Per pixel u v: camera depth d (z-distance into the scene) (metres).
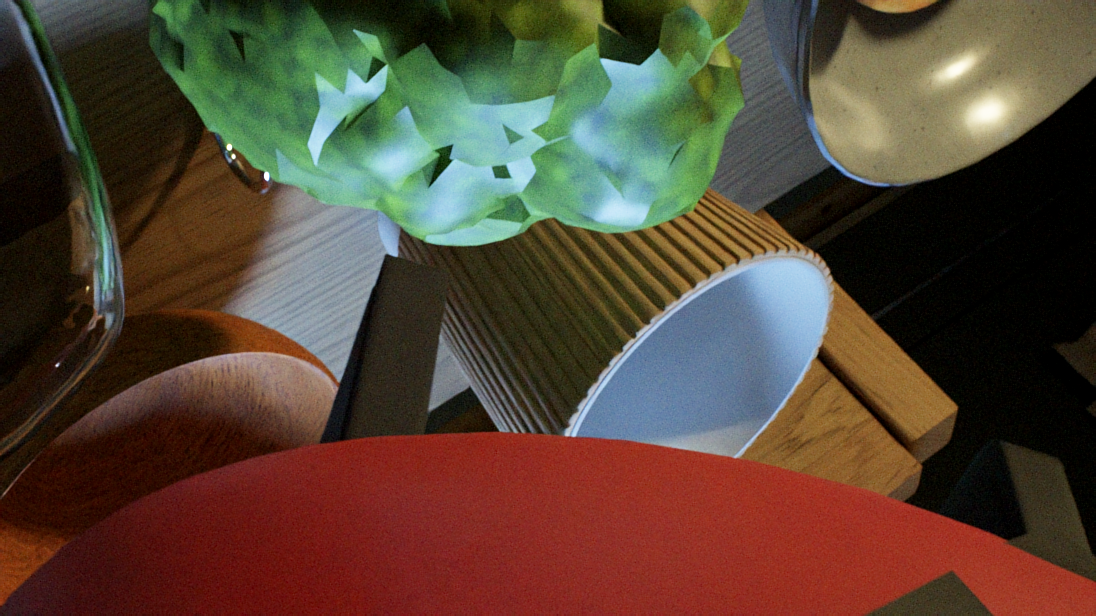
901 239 2.173
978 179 2.231
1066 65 0.569
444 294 0.095
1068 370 2.011
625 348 0.408
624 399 0.503
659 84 0.292
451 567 0.060
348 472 0.067
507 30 0.278
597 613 0.058
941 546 0.066
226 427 0.486
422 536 0.062
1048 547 0.072
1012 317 2.072
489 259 0.448
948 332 2.065
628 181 0.306
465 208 0.320
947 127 0.557
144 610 0.062
